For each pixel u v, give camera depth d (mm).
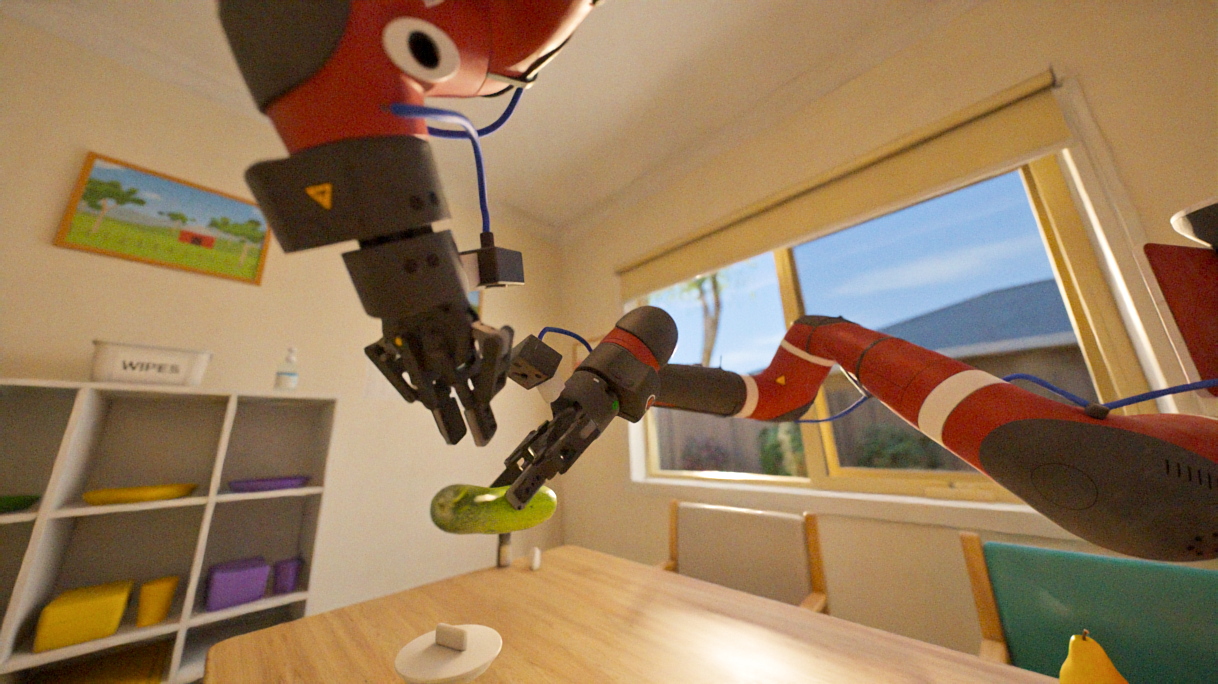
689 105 1854
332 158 211
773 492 1580
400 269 239
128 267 1396
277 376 1433
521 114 1881
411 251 240
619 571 1089
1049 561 831
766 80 1733
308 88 197
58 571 1142
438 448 2038
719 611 827
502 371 287
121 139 1449
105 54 1461
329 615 856
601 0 254
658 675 611
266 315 1646
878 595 1302
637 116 1910
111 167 1408
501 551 1146
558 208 2656
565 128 1972
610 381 452
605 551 2196
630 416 469
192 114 1610
